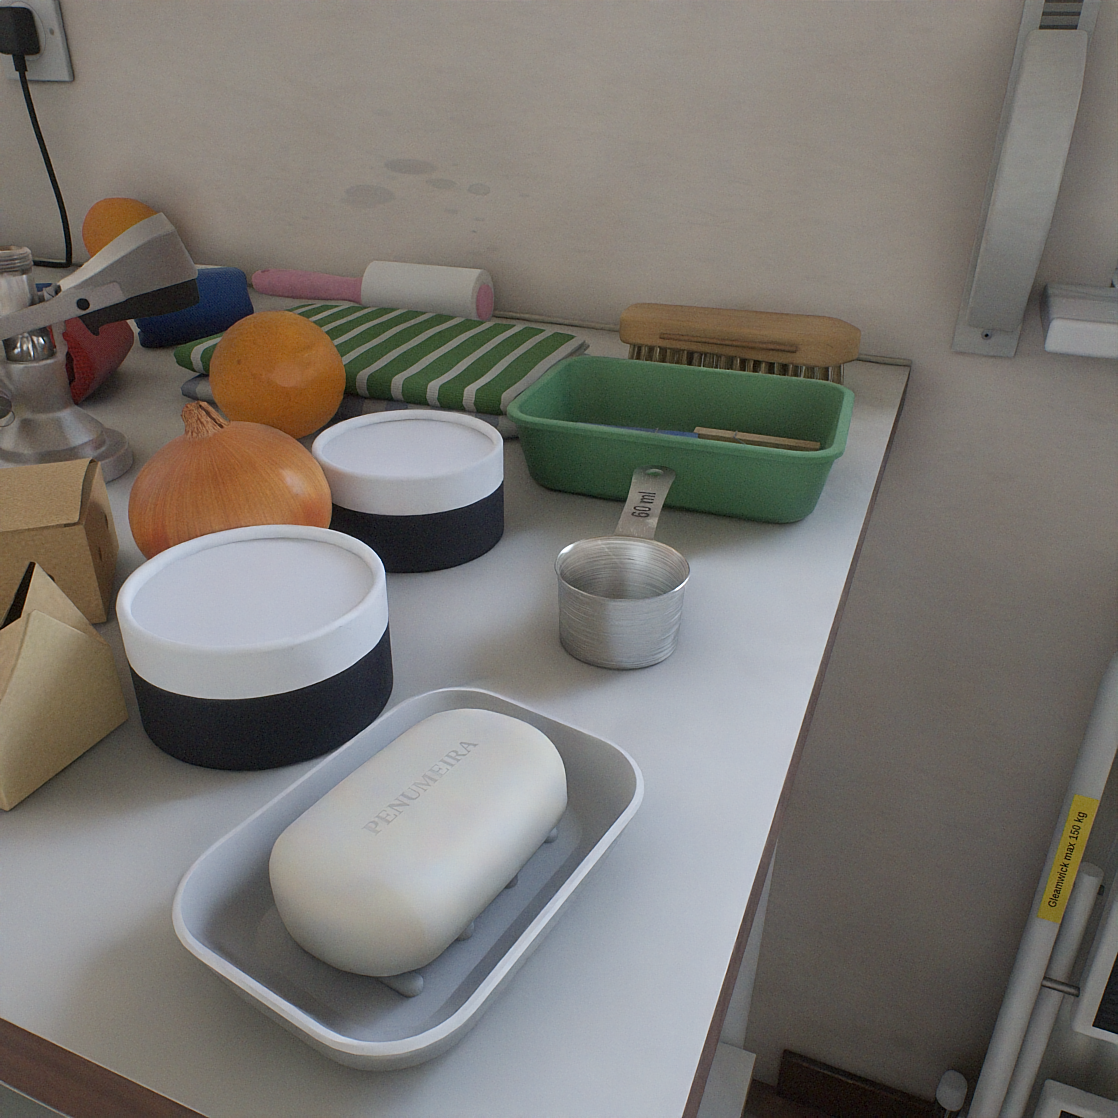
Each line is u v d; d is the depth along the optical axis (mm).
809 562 455
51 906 268
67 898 271
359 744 297
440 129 811
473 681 366
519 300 851
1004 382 727
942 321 725
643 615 361
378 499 422
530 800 257
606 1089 223
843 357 646
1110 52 618
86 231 909
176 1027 236
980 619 815
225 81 869
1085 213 660
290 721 313
